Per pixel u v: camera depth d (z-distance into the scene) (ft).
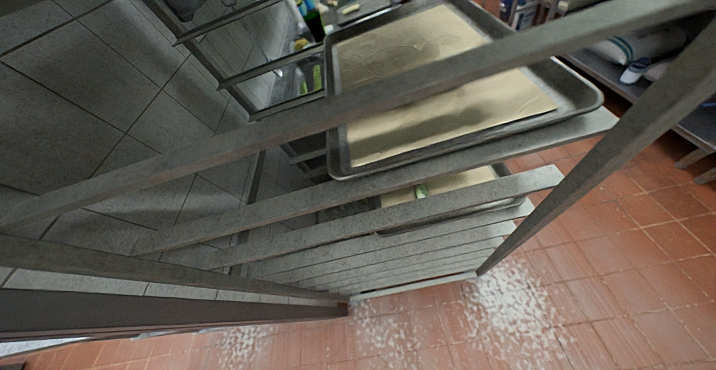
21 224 0.678
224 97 2.272
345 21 3.931
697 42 0.481
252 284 1.625
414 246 1.849
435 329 3.411
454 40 1.285
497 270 3.622
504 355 3.041
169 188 1.483
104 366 4.558
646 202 3.590
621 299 3.036
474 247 2.075
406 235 1.523
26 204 0.752
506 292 3.432
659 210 3.484
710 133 3.340
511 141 0.820
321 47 1.816
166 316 1.263
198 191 1.688
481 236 1.750
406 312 3.640
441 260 2.448
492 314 3.324
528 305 3.271
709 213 3.302
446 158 0.856
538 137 0.798
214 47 2.334
